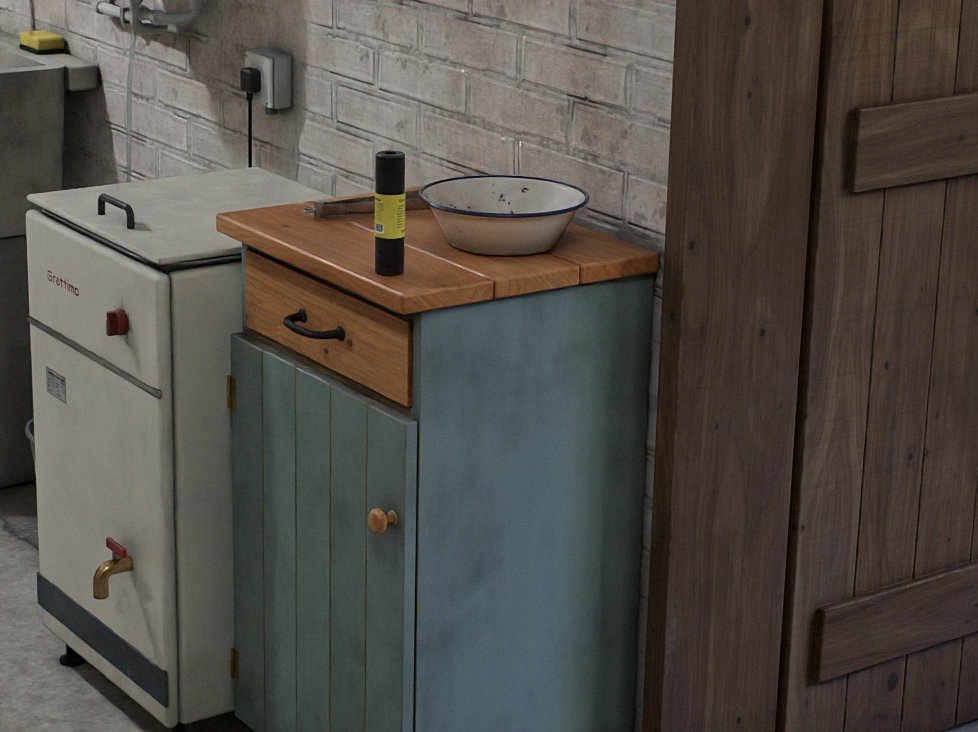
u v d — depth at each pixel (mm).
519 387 3070
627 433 3204
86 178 4652
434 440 3011
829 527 3412
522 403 3080
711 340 3151
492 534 3110
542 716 3252
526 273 3017
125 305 3412
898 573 3533
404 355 2983
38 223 3632
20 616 4076
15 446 4663
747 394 3218
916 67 3267
